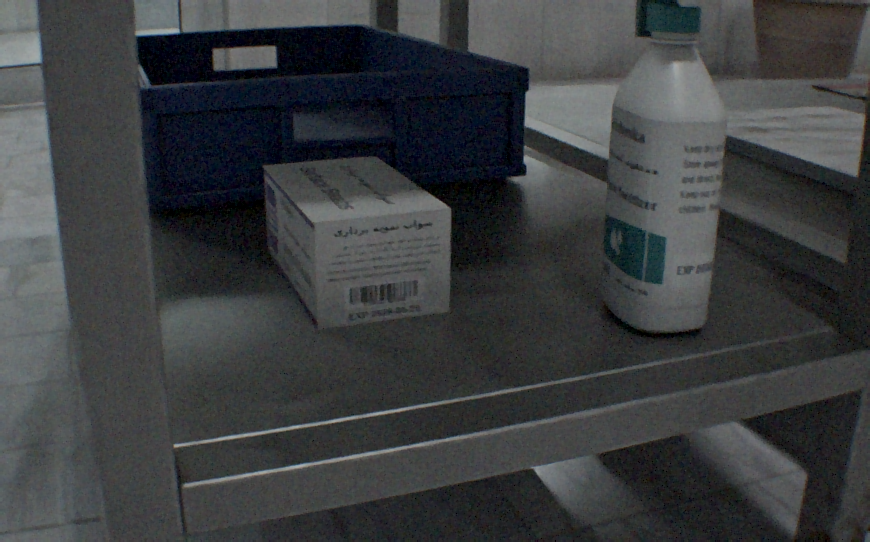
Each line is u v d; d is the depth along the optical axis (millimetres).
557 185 987
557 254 769
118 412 413
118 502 427
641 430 529
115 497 425
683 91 559
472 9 3166
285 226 687
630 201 594
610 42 3394
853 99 1642
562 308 655
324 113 1325
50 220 1635
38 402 972
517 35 3255
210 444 474
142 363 410
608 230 635
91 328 397
